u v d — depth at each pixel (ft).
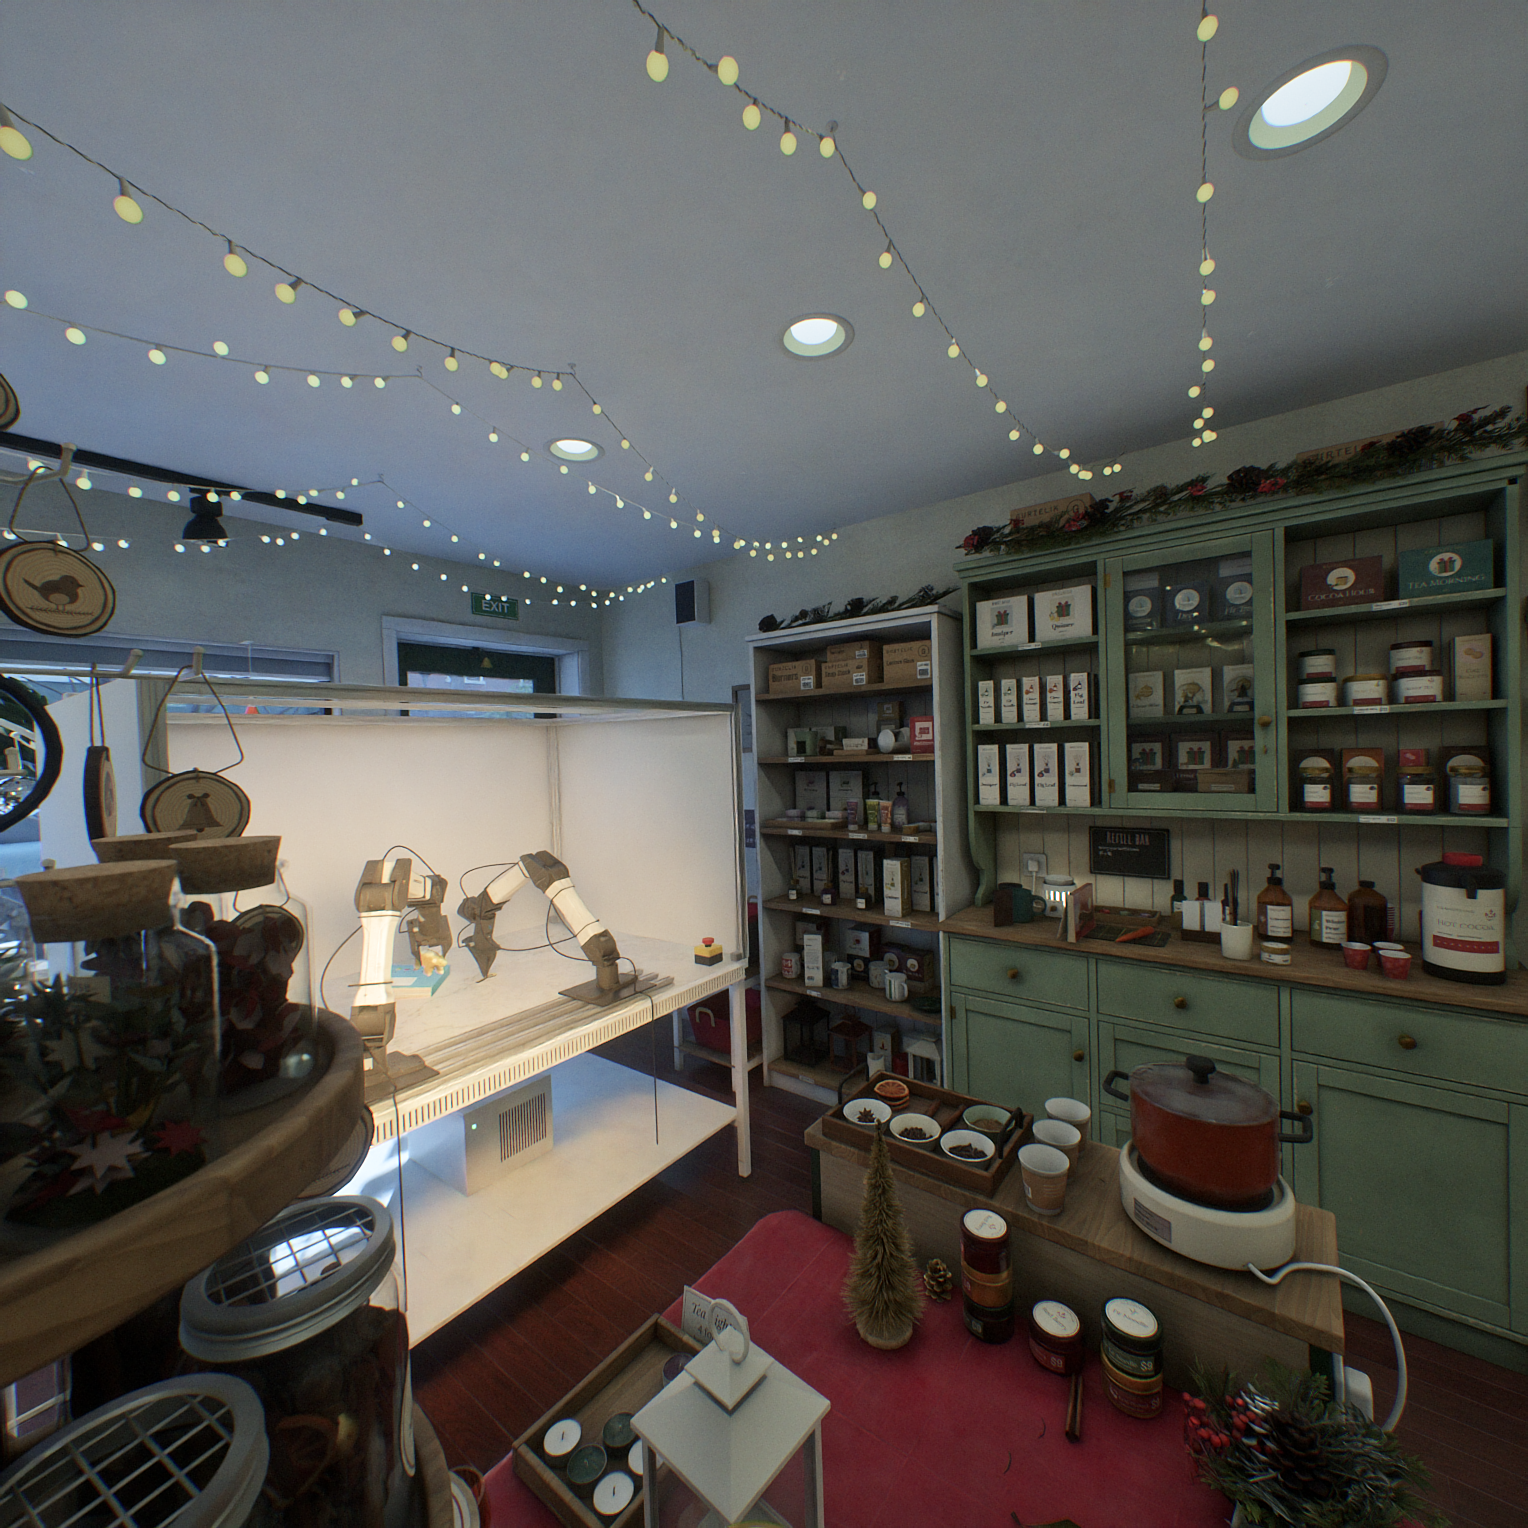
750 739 11.151
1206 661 7.261
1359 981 5.431
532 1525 2.126
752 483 8.223
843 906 9.222
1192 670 7.166
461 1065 5.008
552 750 9.489
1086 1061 6.752
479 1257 5.587
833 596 10.134
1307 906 6.823
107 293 4.577
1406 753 6.074
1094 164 3.805
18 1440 1.187
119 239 4.114
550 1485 2.159
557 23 2.980
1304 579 6.206
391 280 4.542
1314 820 6.200
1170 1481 2.193
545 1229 5.891
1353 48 3.194
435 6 2.897
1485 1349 5.186
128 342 5.110
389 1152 7.126
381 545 10.125
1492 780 5.892
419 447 6.986
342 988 7.035
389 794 7.844
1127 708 7.735
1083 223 4.239
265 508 8.511
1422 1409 4.838
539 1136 6.974
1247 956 6.008
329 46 3.045
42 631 1.386
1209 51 3.196
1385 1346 5.340
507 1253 5.622
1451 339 5.645
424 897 5.634
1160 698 7.350
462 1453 4.752
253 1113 0.907
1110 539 7.030
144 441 6.665
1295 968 5.768
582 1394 2.484
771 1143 8.354
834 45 3.112
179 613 8.306
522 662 12.755
